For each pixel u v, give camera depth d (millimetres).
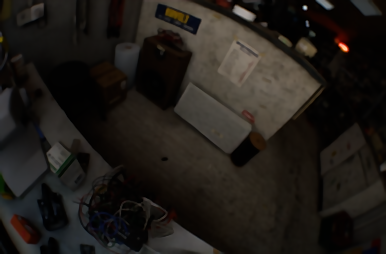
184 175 1126
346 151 1339
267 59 862
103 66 1143
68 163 253
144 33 1220
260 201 1188
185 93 1288
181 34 1067
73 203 298
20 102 101
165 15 1021
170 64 1099
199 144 1332
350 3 903
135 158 1077
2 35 102
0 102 70
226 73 1077
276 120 1063
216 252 340
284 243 999
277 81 906
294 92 875
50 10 477
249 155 1187
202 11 878
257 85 1003
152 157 1126
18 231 157
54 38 644
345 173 1177
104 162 389
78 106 1142
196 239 350
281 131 1897
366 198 798
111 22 959
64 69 747
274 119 1068
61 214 269
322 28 4273
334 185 1261
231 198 1130
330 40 3566
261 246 947
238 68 1007
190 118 1367
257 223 1060
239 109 1192
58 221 255
